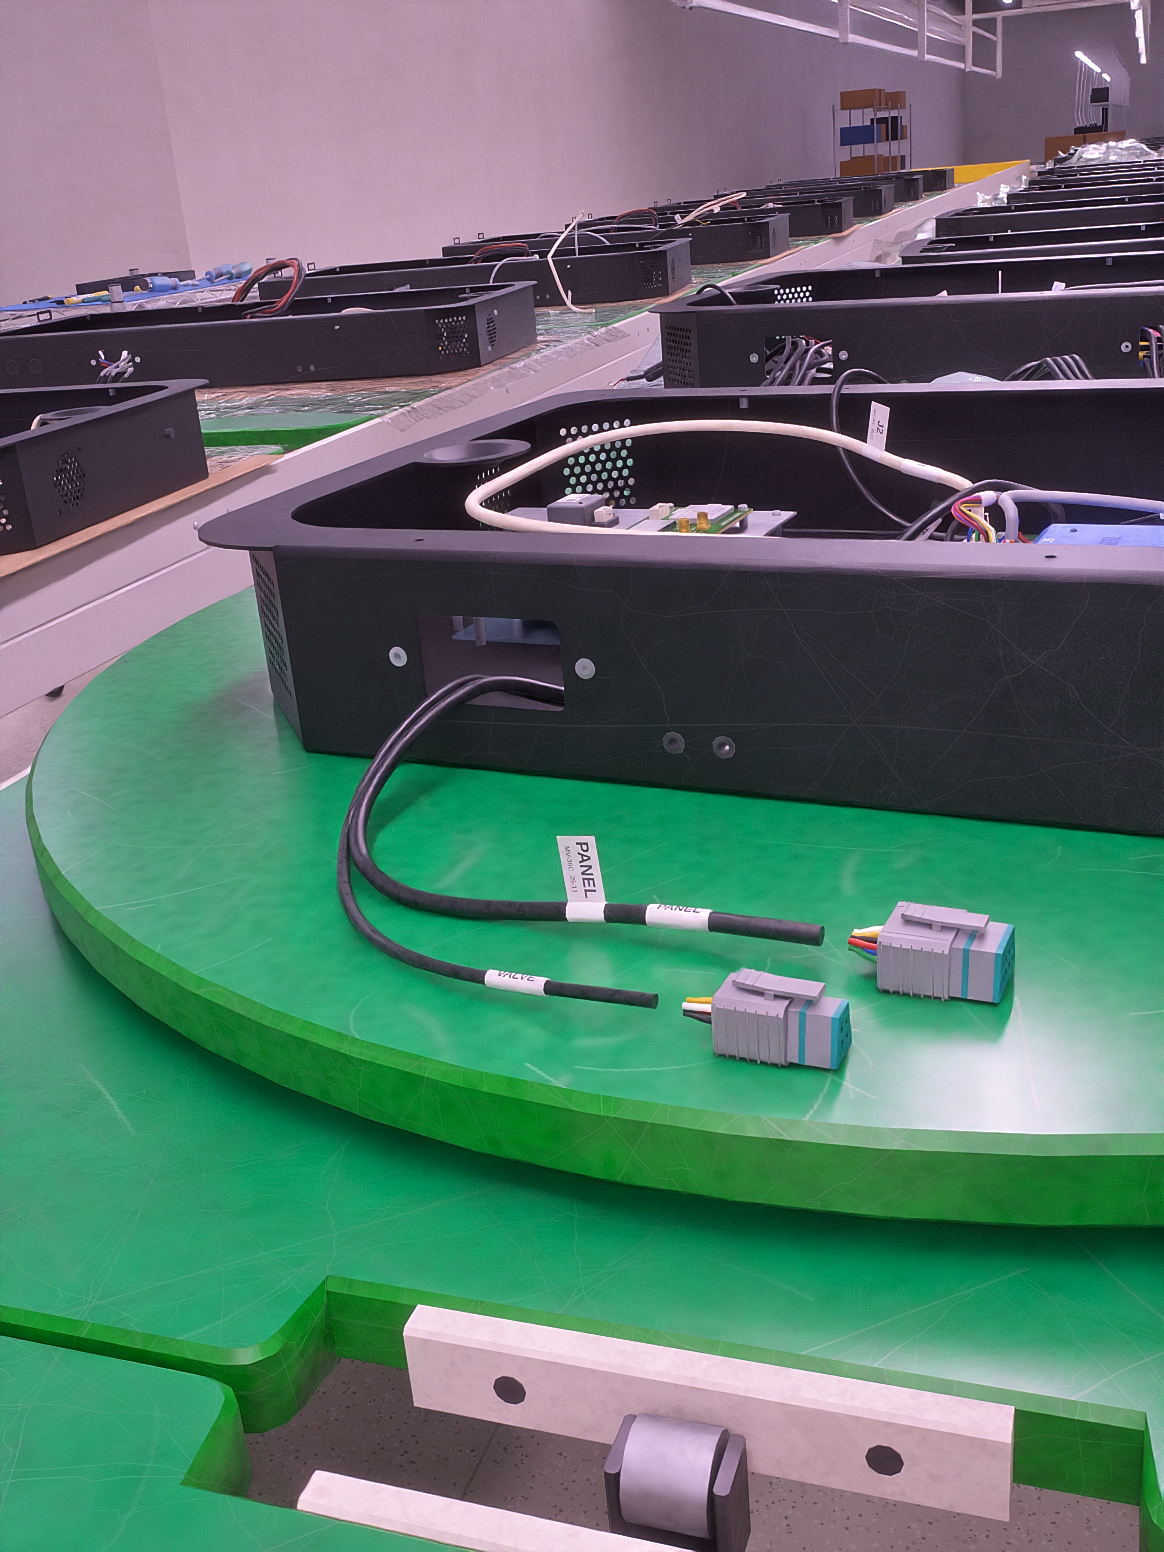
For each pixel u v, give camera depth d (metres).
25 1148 0.521
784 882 0.564
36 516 1.430
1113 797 0.572
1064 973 0.487
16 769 3.309
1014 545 0.589
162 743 0.770
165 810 0.684
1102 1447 0.378
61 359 2.573
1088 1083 0.430
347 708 0.715
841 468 1.035
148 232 8.305
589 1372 0.408
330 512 0.853
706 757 0.641
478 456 0.916
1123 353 1.409
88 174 8.294
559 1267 0.442
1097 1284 0.416
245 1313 0.435
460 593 0.665
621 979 0.508
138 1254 0.463
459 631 0.905
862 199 6.078
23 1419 0.404
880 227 5.970
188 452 1.673
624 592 0.630
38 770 0.748
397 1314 0.440
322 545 0.694
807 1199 0.431
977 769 0.591
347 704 0.714
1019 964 0.495
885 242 6.101
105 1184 0.498
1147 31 7.751
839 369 1.528
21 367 2.597
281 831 0.650
